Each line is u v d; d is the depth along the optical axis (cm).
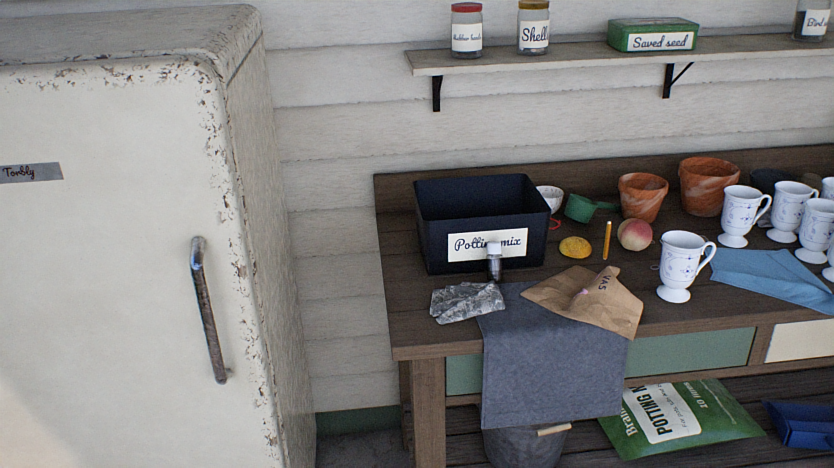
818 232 139.1
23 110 90.5
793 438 173.6
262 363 116.2
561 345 123.8
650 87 170.8
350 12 153.5
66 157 94.3
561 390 129.0
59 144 93.3
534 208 152.3
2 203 96.5
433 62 144.4
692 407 176.4
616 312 125.3
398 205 174.7
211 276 106.1
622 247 152.8
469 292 134.2
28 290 103.7
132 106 92.0
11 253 100.4
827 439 170.4
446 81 163.4
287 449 136.2
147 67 90.1
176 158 96.2
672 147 179.4
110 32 113.1
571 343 123.8
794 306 128.1
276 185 151.1
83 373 112.3
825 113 178.8
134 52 95.5
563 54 147.9
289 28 153.4
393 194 173.0
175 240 102.4
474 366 130.6
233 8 136.3
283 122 164.4
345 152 169.0
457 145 171.4
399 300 135.3
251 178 117.0
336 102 162.5
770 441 177.5
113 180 96.7
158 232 101.5
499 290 134.9
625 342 125.1
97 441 119.8
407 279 143.0
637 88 170.6
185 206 99.9
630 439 170.8
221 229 102.4
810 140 183.0
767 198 164.0
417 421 135.1
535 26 144.1
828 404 189.2
